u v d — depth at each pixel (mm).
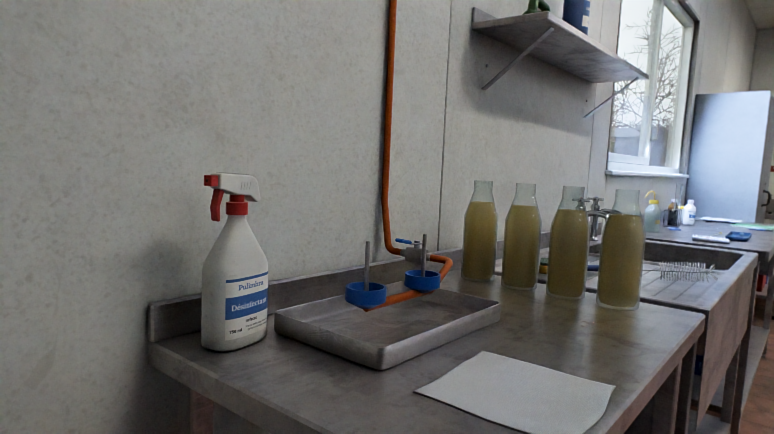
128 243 775
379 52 1158
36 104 667
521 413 620
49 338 706
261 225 958
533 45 1403
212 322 765
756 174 3685
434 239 1402
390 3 1154
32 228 678
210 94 853
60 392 724
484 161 1567
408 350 766
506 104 1637
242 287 776
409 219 1306
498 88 1588
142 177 781
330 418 589
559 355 823
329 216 1090
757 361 2874
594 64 1817
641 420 2124
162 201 809
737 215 3769
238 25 880
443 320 969
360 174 1150
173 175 818
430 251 1393
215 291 758
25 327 683
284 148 981
